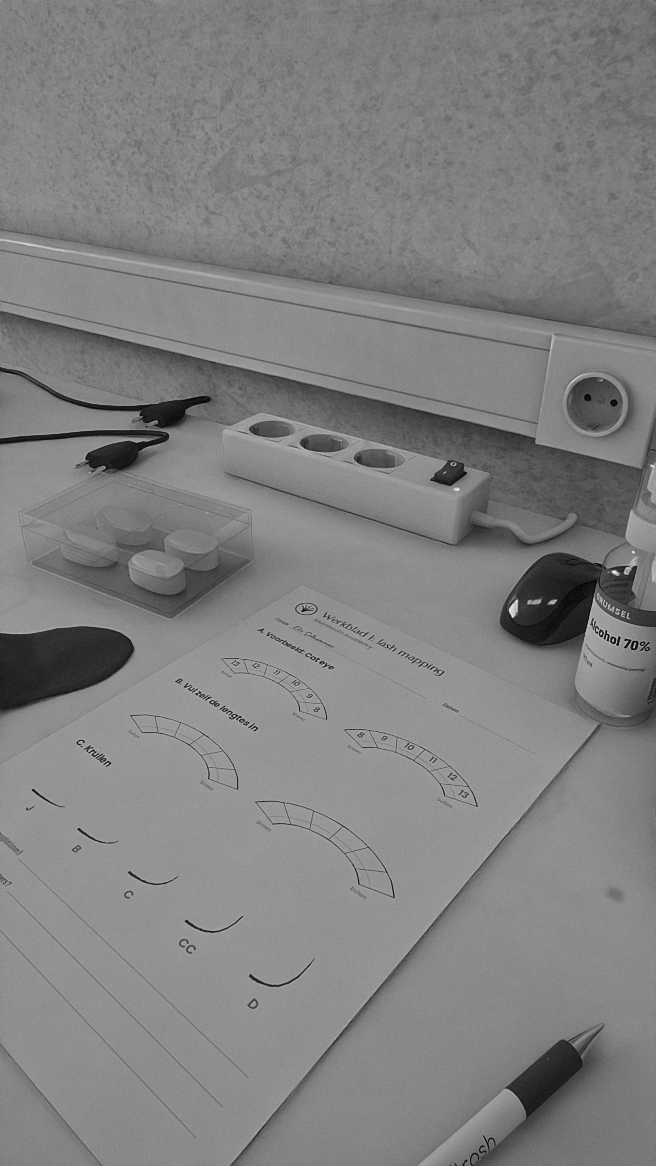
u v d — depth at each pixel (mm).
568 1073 274
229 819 371
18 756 403
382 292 680
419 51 581
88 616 511
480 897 340
